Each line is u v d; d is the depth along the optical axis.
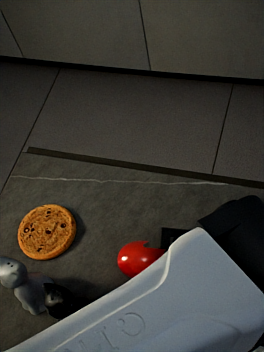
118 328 0.223
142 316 0.228
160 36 1.751
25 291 0.561
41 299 0.589
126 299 0.236
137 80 2.050
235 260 0.272
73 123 1.980
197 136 1.834
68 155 0.744
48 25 1.873
